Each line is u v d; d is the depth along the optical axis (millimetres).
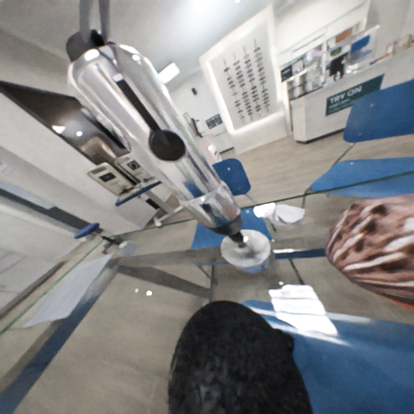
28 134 1281
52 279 1799
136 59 51
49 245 2292
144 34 2224
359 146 1544
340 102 1849
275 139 3558
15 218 2083
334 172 696
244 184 627
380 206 105
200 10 2264
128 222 1913
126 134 64
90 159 1716
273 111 3042
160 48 2654
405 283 89
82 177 1563
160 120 61
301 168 1653
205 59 2569
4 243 1914
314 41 3295
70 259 2162
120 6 1717
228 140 5129
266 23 2156
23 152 1204
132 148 71
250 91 2813
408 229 89
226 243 203
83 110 58
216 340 52
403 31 3154
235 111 3107
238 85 2757
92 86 50
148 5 1847
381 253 96
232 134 3570
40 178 1366
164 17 2104
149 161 75
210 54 2515
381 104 542
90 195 1566
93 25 1782
